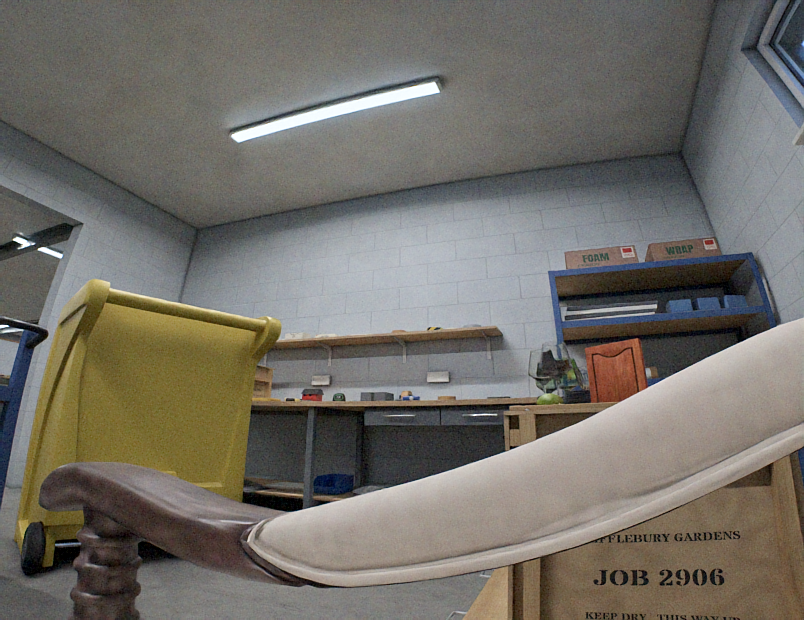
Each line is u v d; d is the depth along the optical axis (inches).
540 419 33.98
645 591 26.17
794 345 4.94
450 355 123.94
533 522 5.63
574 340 113.95
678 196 119.86
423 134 122.86
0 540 55.92
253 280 159.82
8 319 32.79
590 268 98.79
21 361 36.04
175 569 53.88
